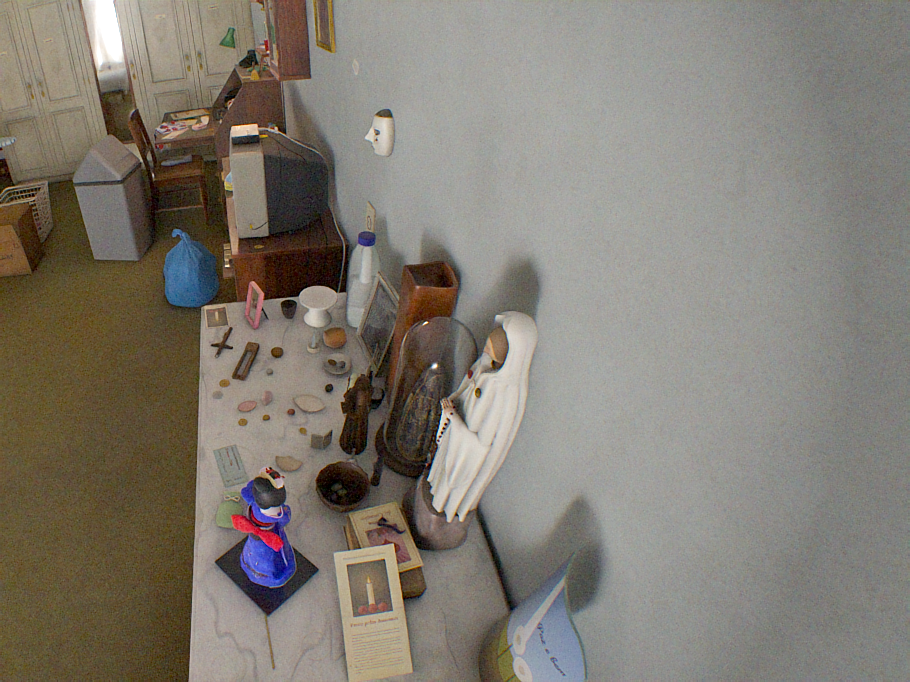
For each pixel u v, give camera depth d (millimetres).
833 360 164
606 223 408
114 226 3195
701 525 269
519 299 614
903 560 107
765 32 180
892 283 126
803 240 183
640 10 291
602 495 418
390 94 1042
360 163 1409
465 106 695
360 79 1255
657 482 332
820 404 172
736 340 248
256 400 1065
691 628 255
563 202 482
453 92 726
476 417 535
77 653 1289
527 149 542
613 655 348
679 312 312
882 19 107
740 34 200
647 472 348
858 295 147
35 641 1331
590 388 453
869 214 136
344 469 828
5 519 1760
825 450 166
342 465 826
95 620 1382
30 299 3141
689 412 298
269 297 1819
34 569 1564
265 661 604
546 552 521
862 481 138
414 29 824
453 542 681
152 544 1604
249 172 1613
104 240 3294
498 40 549
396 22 905
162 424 2085
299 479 874
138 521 1693
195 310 2752
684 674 248
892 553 114
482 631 559
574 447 481
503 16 520
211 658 621
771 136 196
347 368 1090
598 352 438
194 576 746
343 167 1635
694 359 294
